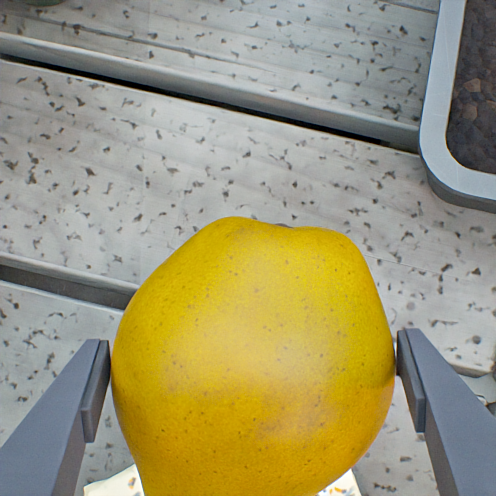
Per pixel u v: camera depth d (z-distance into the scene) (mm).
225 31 400
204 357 214
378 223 385
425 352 228
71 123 391
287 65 398
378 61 399
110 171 388
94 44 398
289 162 390
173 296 222
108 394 370
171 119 392
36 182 386
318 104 395
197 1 403
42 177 386
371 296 230
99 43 398
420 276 382
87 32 399
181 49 398
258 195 387
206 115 393
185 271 225
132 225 383
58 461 191
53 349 373
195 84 401
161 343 218
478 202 367
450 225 386
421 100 396
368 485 365
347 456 227
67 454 197
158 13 401
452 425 198
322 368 216
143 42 399
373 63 399
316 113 400
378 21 403
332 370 217
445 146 331
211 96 410
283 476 221
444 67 337
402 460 367
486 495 175
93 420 216
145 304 227
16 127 390
